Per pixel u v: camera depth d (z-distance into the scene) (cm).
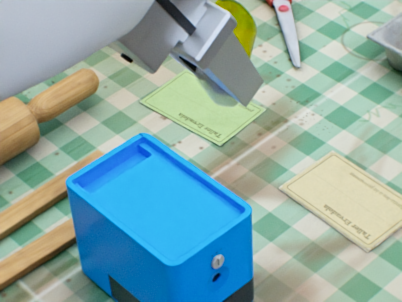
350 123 96.4
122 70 104.0
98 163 79.6
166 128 97.2
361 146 94.0
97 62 105.2
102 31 26.0
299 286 82.4
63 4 23.7
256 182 91.3
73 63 25.2
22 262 84.6
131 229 75.0
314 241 85.8
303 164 92.7
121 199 77.3
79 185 78.6
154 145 80.9
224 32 48.8
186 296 74.0
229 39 50.7
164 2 45.9
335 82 100.9
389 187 89.7
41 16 23.1
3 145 91.7
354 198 88.9
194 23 48.6
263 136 95.7
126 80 102.8
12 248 86.9
